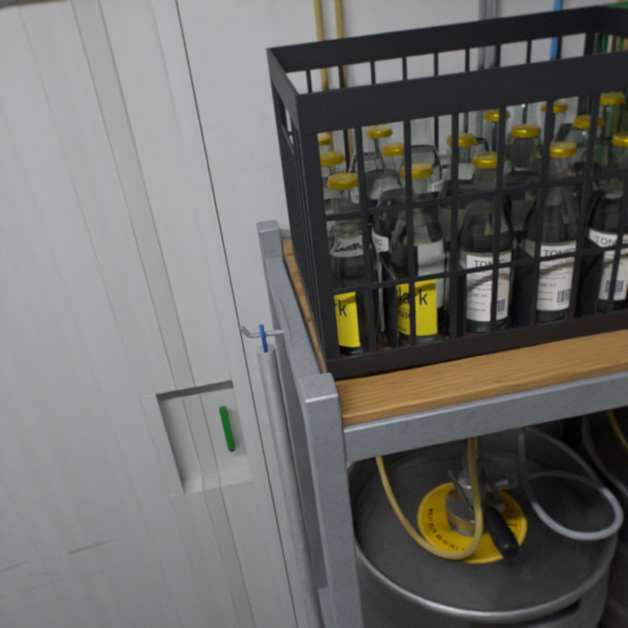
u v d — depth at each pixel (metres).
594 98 0.501
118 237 1.067
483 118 0.687
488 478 0.908
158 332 1.168
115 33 0.917
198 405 1.317
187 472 1.400
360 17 0.812
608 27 0.733
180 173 1.033
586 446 0.998
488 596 0.853
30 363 1.153
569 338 0.615
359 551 0.863
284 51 0.725
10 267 1.059
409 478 1.055
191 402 1.310
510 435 1.081
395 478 1.061
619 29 0.714
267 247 0.876
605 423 1.132
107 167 1.008
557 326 0.606
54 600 1.460
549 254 0.584
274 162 0.884
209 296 1.150
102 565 1.432
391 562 0.917
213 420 1.343
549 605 0.768
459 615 0.773
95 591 1.469
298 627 1.403
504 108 0.494
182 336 1.181
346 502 0.593
